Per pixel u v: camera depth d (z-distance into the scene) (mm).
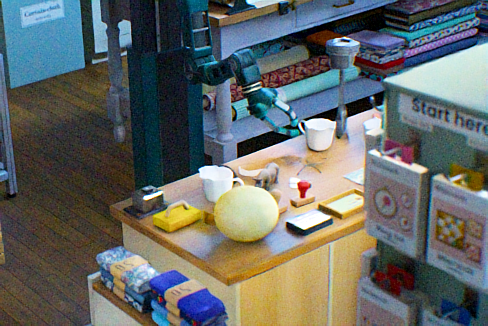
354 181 2858
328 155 3032
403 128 1851
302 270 2604
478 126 1710
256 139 5340
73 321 3928
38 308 4031
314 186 2856
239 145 5288
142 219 2759
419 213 1805
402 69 5339
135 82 3543
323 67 5325
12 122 5821
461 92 1766
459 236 1739
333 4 4777
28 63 6337
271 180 2911
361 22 5819
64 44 6438
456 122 1746
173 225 2678
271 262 2529
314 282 2644
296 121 3061
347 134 3158
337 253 2659
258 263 2509
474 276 1736
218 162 4709
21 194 4968
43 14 6290
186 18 3289
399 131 1861
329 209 2700
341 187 2838
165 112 3573
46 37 6352
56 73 6470
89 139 5513
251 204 2534
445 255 1778
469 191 1698
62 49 6441
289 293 2603
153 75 3505
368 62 5244
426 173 1782
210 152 4783
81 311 3987
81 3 6534
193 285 2281
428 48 5374
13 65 6283
